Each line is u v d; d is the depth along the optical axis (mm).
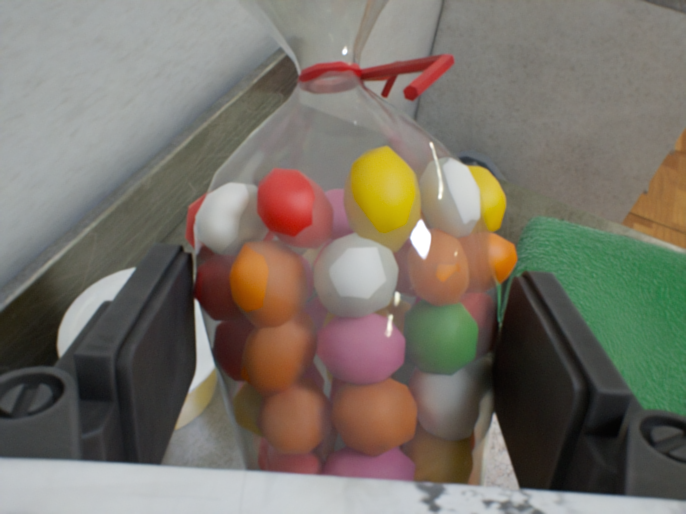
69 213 386
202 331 345
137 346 86
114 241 403
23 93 313
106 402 84
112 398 84
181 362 114
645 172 1195
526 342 107
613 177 1232
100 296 353
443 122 1320
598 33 1060
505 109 1235
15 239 350
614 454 83
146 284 99
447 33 1181
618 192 1249
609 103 1134
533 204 544
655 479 72
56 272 359
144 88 406
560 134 1220
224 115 474
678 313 453
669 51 1030
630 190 1235
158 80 417
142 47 387
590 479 83
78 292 388
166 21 399
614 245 473
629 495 69
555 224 484
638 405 93
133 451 90
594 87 1127
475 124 1289
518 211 535
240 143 521
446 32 1180
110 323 88
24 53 304
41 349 376
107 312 91
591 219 539
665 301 456
